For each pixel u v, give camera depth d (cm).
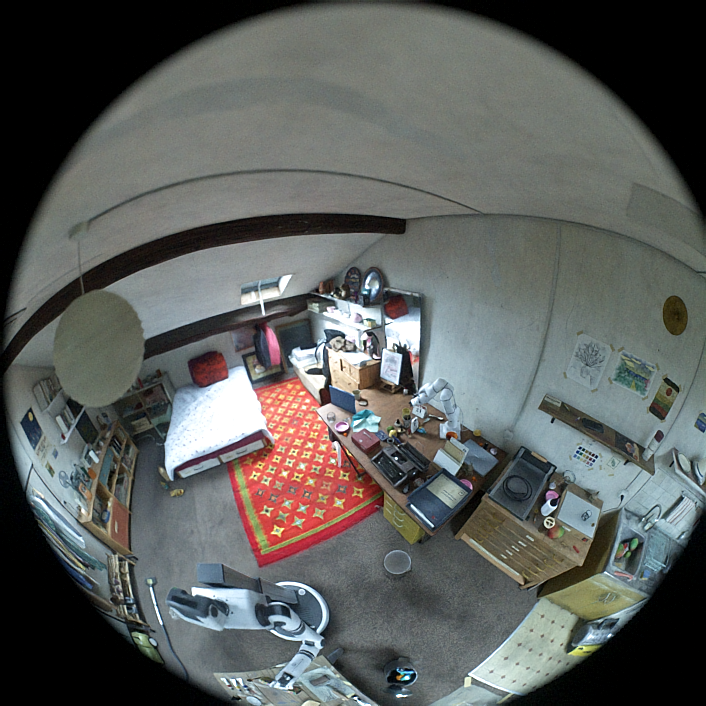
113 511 92.9
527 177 43.1
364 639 76.5
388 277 216.6
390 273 212.2
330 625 87.5
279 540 156.5
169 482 188.5
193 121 13.1
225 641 47.5
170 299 153.8
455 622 81.5
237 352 376.0
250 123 21.4
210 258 129.1
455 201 95.4
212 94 8.8
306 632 42.6
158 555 98.9
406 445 162.9
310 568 135.1
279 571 128.4
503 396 150.1
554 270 92.7
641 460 49.8
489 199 80.0
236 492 198.5
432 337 195.0
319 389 319.3
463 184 66.1
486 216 114.2
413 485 141.6
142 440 240.4
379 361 254.4
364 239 197.7
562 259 86.4
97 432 142.9
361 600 110.1
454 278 155.9
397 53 7.7
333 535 166.2
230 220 98.6
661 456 40.4
